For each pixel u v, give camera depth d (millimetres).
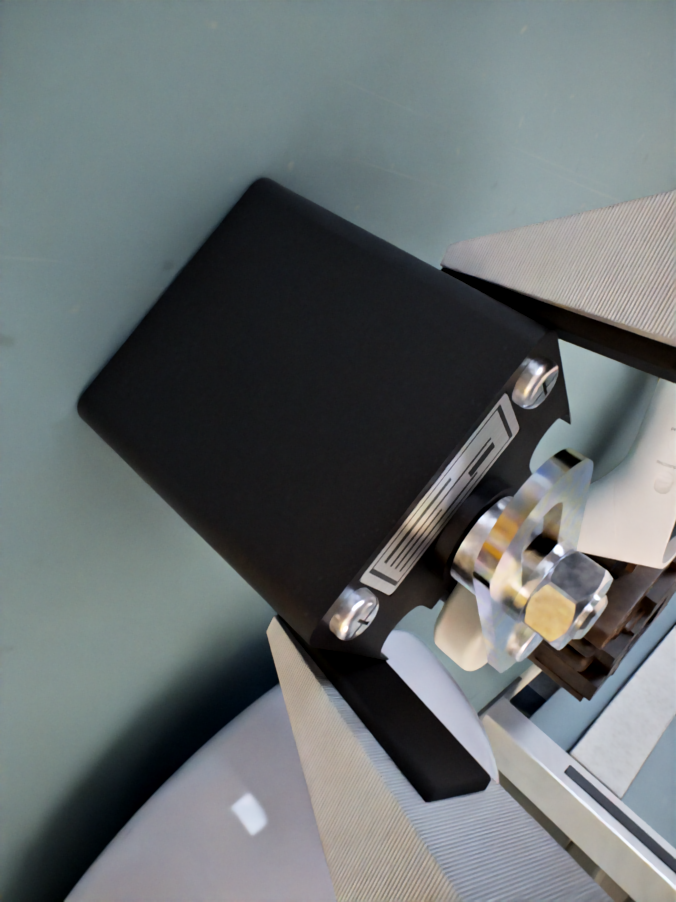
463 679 365
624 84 144
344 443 71
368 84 94
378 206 109
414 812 68
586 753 477
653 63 148
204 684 155
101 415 85
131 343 87
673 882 412
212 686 159
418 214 118
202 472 76
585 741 487
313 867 130
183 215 84
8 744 116
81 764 136
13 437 84
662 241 60
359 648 79
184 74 75
